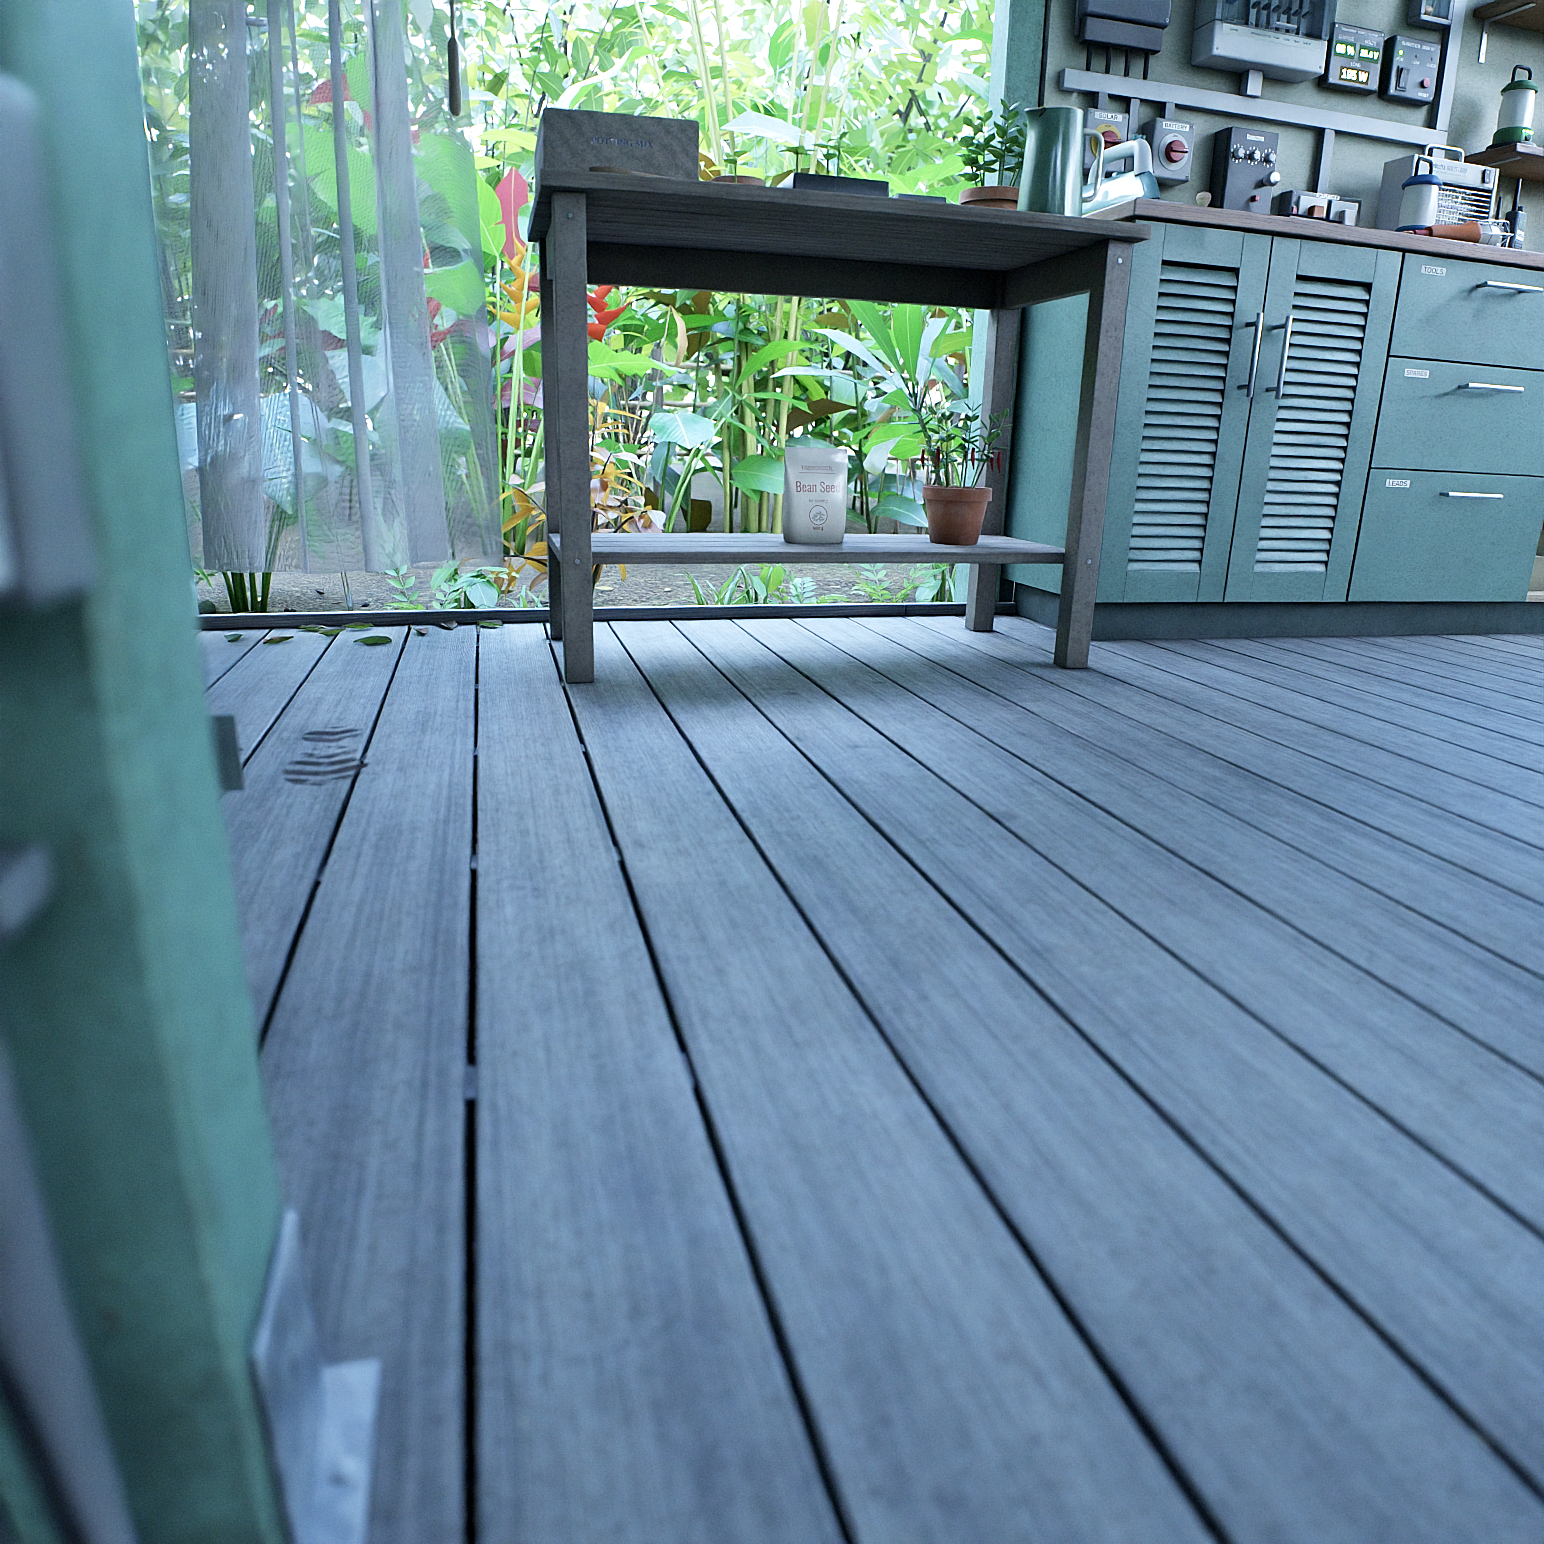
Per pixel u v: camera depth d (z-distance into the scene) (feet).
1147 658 7.199
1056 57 7.661
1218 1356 1.622
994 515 7.782
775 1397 1.540
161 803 0.990
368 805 3.961
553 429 6.830
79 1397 0.971
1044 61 7.685
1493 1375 1.580
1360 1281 1.775
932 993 2.718
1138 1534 1.340
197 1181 1.056
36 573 0.725
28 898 0.841
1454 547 8.209
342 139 6.599
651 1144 2.104
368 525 7.214
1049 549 6.861
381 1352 1.592
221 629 7.373
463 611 7.759
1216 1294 1.747
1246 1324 1.684
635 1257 1.806
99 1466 1.000
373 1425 1.468
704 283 6.852
